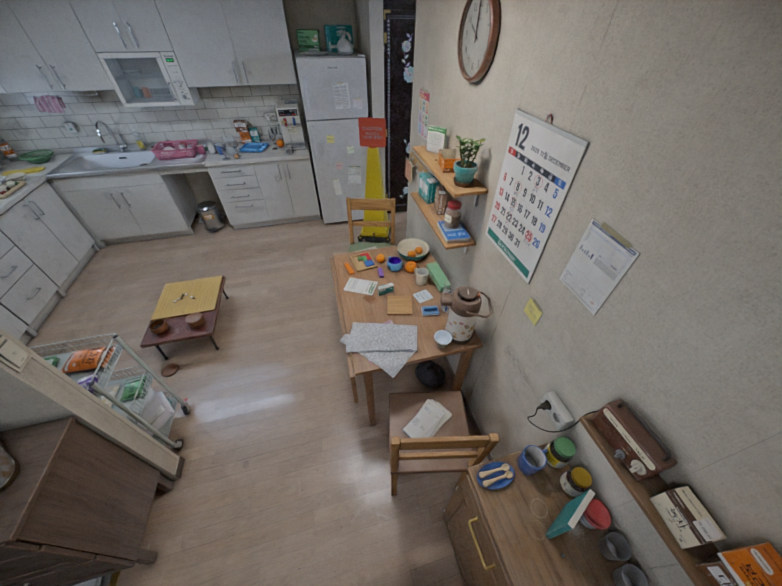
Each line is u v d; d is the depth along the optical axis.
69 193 2.987
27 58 2.493
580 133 0.870
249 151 3.308
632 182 0.750
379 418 2.068
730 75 0.548
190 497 1.725
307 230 3.744
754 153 0.535
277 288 2.984
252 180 3.349
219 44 2.734
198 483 1.775
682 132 0.633
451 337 1.588
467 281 1.772
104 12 2.437
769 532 0.604
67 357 1.545
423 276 1.906
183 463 1.844
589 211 0.885
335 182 3.471
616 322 0.860
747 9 0.514
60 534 1.084
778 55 0.490
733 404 0.626
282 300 2.866
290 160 3.314
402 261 2.151
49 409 1.147
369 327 1.704
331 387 2.229
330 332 2.598
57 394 1.141
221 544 1.578
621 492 0.944
